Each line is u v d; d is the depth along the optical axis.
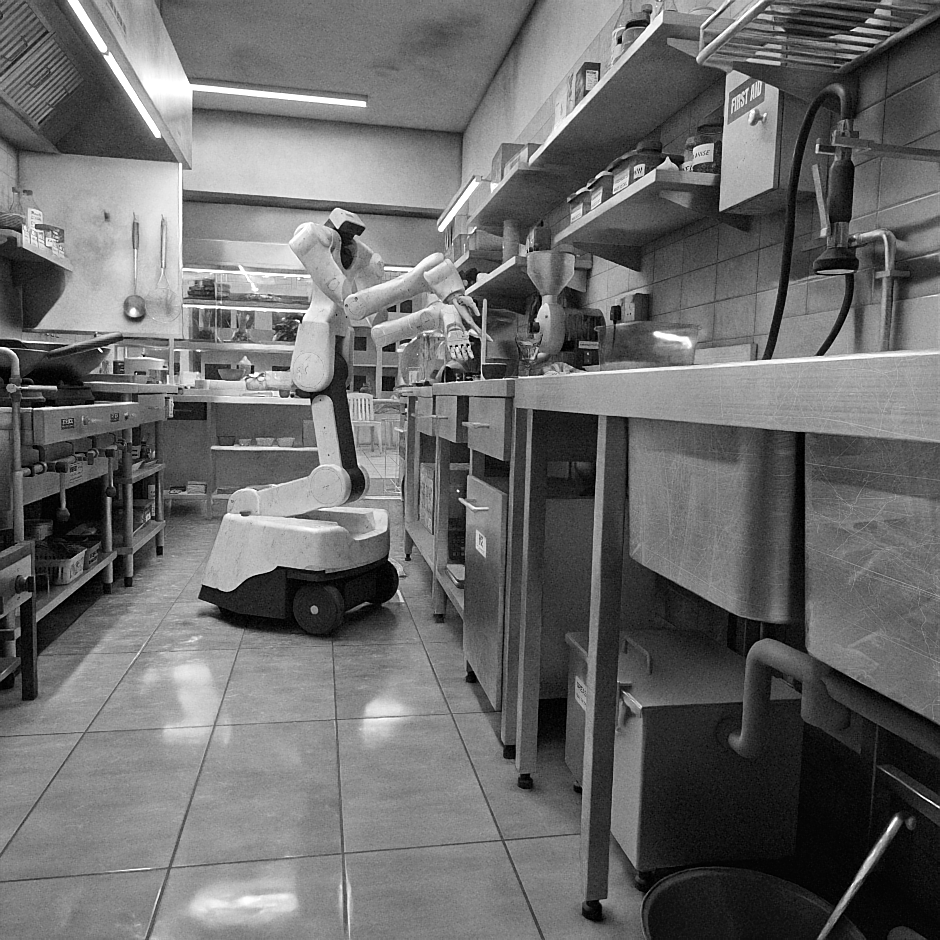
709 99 2.086
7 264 3.669
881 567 0.641
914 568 0.605
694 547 0.964
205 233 5.758
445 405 2.617
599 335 2.704
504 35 4.180
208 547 4.162
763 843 1.369
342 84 4.910
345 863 1.408
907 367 0.549
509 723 1.819
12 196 3.719
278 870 1.382
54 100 3.544
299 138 5.549
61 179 3.818
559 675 1.905
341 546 2.703
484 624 1.985
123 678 2.266
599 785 1.251
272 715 2.039
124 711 2.037
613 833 1.429
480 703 2.158
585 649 1.583
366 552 2.812
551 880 1.376
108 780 1.679
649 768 1.314
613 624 1.230
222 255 5.136
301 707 2.095
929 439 0.528
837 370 0.623
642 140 2.520
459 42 4.279
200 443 5.215
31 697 2.090
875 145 1.142
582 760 1.599
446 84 4.863
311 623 2.696
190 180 5.437
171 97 3.464
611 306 2.583
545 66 3.633
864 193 1.485
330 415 2.826
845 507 0.683
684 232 2.221
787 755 1.363
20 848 1.425
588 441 1.820
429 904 1.301
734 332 1.946
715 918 1.184
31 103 3.421
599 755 1.246
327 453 2.841
